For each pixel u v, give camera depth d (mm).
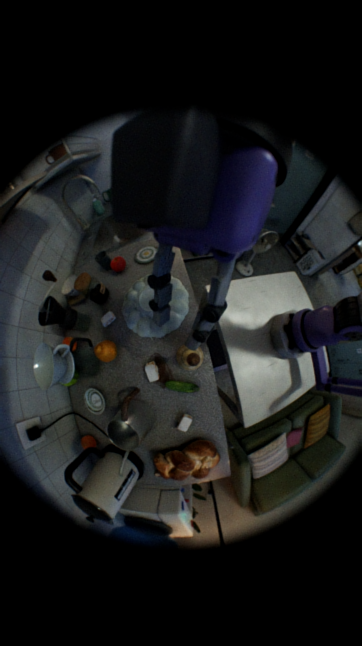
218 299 64
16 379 143
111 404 311
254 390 264
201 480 225
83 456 168
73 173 254
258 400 256
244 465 434
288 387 252
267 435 602
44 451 121
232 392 1081
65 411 272
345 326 91
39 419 162
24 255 181
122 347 350
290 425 586
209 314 72
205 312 73
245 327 304
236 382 274
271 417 801
